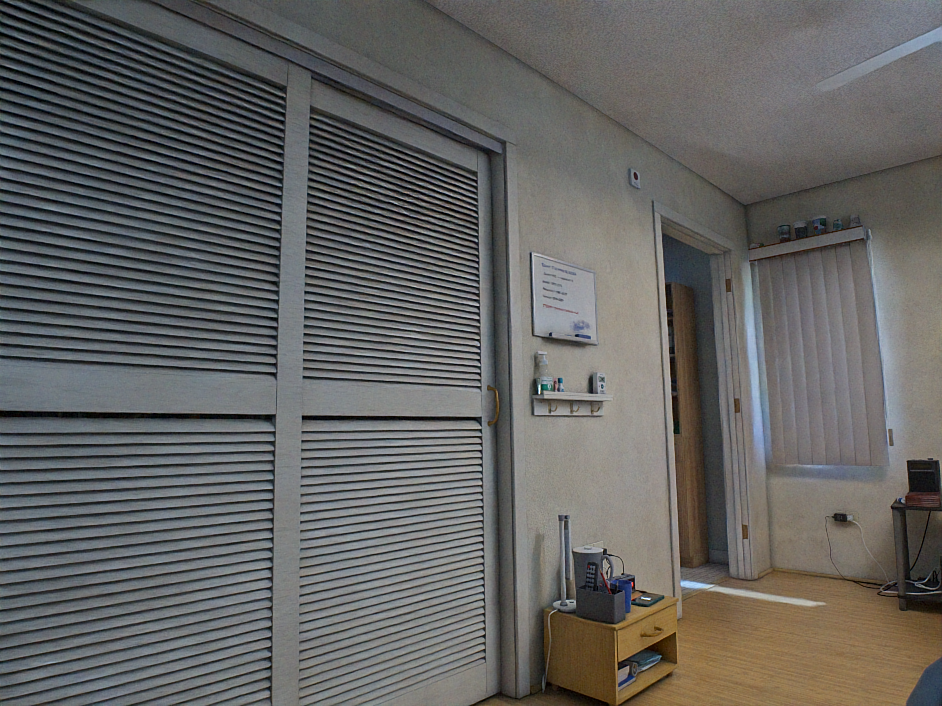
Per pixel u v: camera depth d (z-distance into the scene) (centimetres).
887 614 281.4
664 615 218.3
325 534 168.7
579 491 243.1
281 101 168.2
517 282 227.1
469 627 203.5
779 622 277.5
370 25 191.5
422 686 186.3
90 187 133.1
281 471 156.3
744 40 233.2
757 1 210.7
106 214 134.3
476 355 220.0
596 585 210.0
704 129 305.9
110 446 130.1
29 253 123.3
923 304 333.4
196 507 141.5
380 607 179.2
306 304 172.8
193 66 151.9
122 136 138.4
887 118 292.6
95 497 126.2
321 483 171.2
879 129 304.1
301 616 161.5
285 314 161.9
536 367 232.1
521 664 206.9
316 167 180.9
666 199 326.9
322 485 170.9
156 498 135.7
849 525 350.7
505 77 238.1
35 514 118.1
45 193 125.5
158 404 136.8
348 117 189.4
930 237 333.2
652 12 217.4
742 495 363.5
